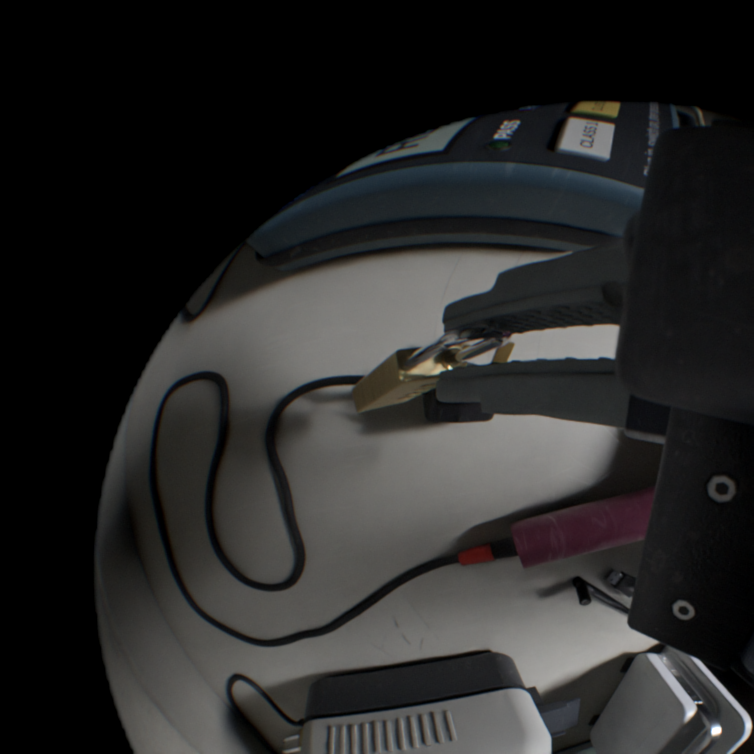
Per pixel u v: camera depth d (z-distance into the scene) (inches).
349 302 3.67
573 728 16.12
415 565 7.97
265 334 2.84
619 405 2.09
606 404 2.13
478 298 2.24
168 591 3.43
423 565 8.00
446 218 2.56
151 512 2.35
